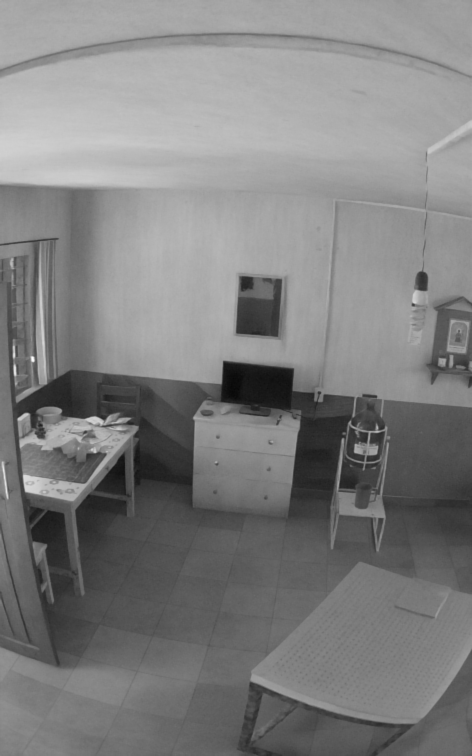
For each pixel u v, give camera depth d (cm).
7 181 283.7
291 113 107.0
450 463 426.5
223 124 126.4
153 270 426.4
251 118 116.5
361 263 397.9
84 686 229.0
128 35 55.8
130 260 427.3
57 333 428.2
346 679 157.3
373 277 399.0
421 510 433.3
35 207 362.2
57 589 312.3
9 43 47.7
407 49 50.0
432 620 186.0
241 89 88.5
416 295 139.0
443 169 155.4
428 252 386.0
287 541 388.4
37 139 142.2
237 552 372.3
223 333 430.6
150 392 454.3
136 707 218.8
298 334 420.7
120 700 222.6
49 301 396.9
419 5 27.5
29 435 366.0
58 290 421.0
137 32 54.8
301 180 270.2
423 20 33.4
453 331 396.3
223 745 192.4
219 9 46.2
